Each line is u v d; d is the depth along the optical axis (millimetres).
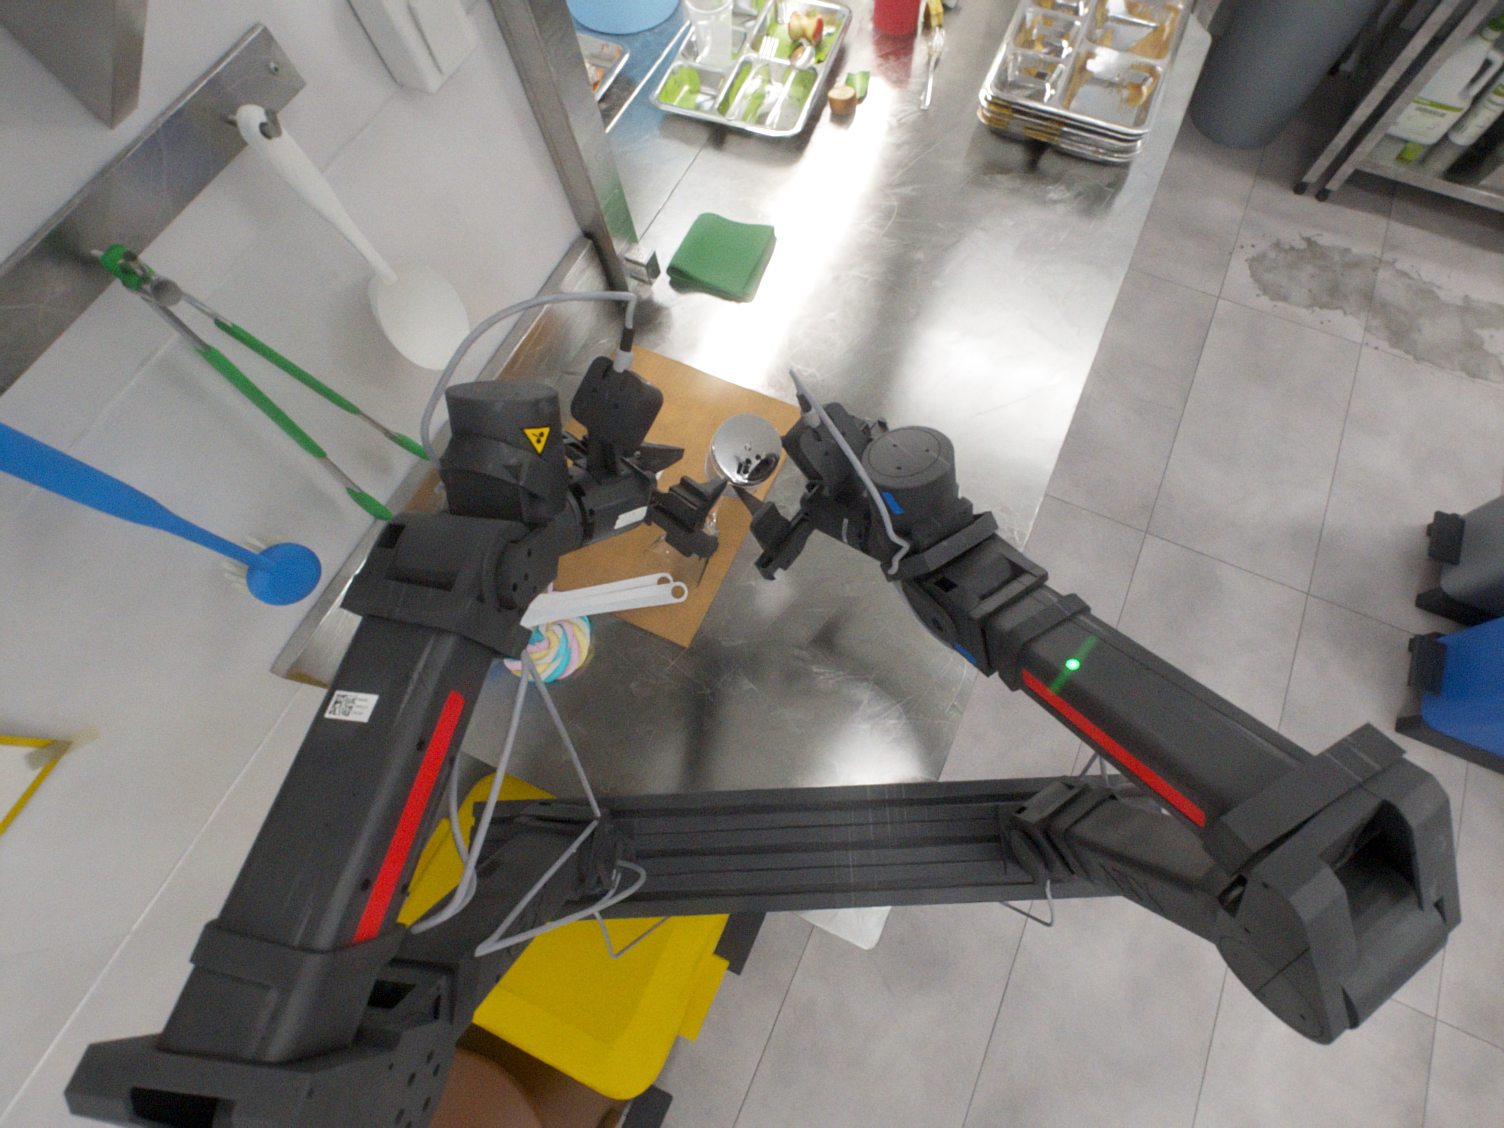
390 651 310
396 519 342
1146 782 332
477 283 722
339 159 538
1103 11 1059
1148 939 1480
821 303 930
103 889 596
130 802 587
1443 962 1465
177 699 590
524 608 377
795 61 1038
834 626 780
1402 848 295
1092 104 996
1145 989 1449
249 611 622
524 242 763
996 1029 1425
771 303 931
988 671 430
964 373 893
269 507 600
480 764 1152
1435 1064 1403
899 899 649
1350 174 2212
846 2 1135
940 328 916
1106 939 1480
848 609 786
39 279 396
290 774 283
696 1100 1385
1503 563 1507
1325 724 1631
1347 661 1682
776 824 671
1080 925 1490
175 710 593
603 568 799
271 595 570
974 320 921
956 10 1128
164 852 639
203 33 429
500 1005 883
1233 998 1443
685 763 730
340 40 504
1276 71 2007
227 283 498
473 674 337
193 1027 239
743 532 814
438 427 752
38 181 386
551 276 821
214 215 473
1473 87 1910
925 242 965
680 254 927
